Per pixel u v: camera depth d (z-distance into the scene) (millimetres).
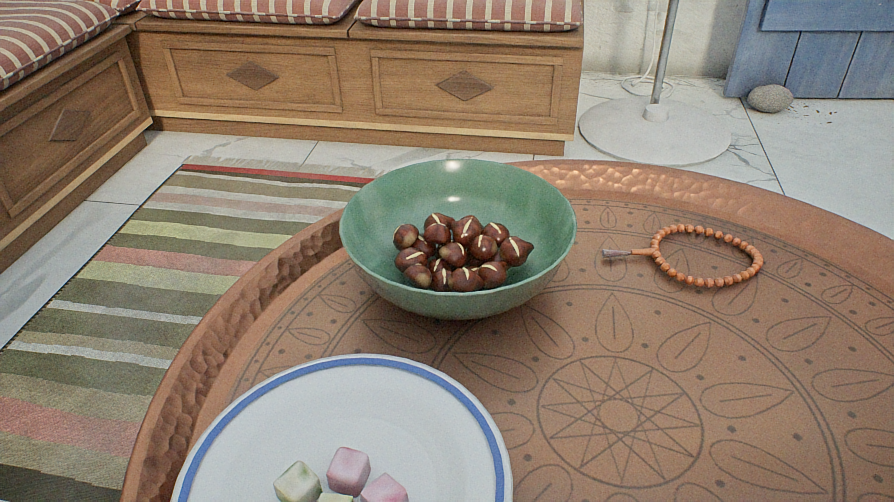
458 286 558
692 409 501
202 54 1659
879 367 531
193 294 1271
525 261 598
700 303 597
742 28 1804
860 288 609
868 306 589
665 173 744
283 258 635
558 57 1497
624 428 488
